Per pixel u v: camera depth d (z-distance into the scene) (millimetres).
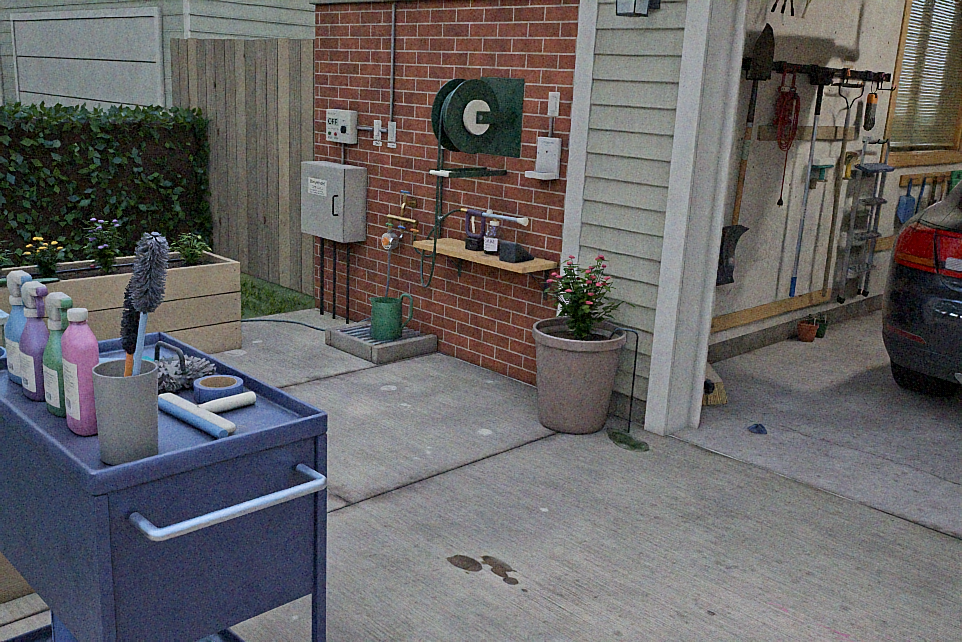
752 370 5384
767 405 4784
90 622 1663
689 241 4068
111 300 4690
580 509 3493
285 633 2625
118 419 1594
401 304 5281
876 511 3607
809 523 3475
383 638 2625
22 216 6330
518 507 3483
